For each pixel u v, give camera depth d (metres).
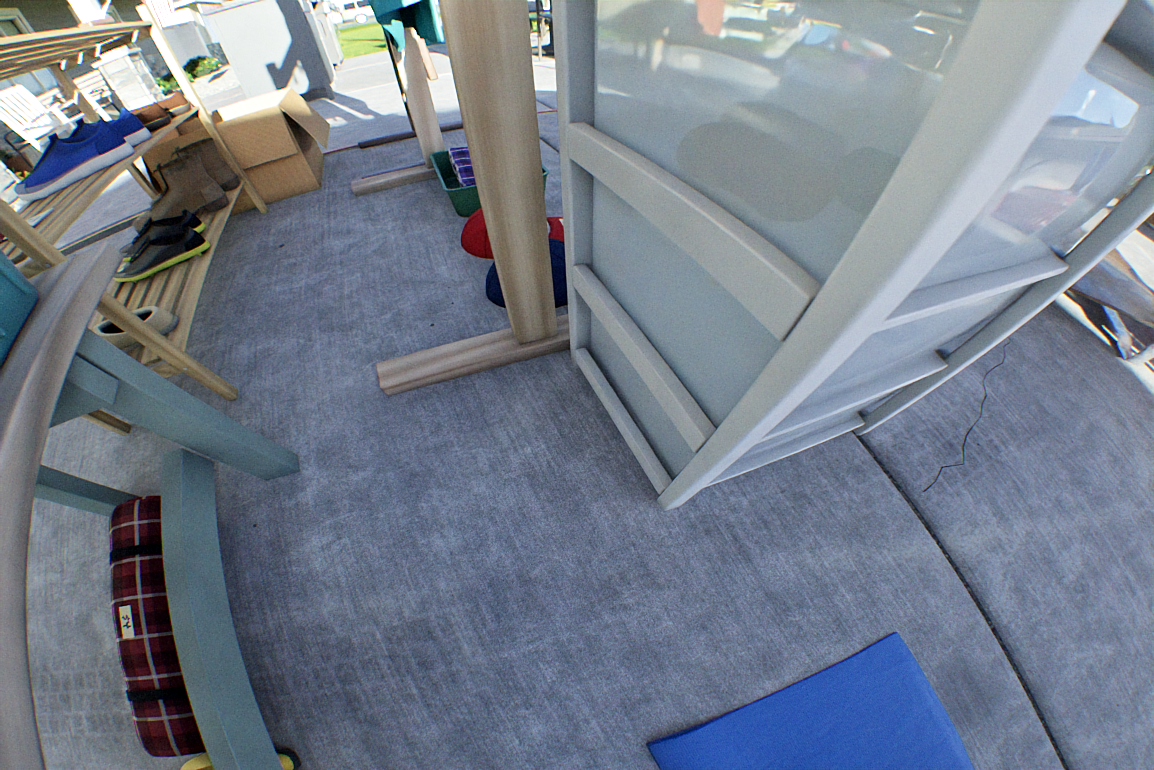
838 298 0.156
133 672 0.297
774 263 0.186
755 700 0.403
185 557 0.352
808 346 0.186
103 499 0.473
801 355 0.193
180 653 0.286
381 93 2.009
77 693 0.338
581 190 0.379
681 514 0.562
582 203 0.395
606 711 0.405
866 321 0.157
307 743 0.358
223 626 0.343
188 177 0.726
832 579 0.494
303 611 0.474
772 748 0.358
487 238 0.848
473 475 0.601
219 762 0.220
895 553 0.508
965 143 0.079
